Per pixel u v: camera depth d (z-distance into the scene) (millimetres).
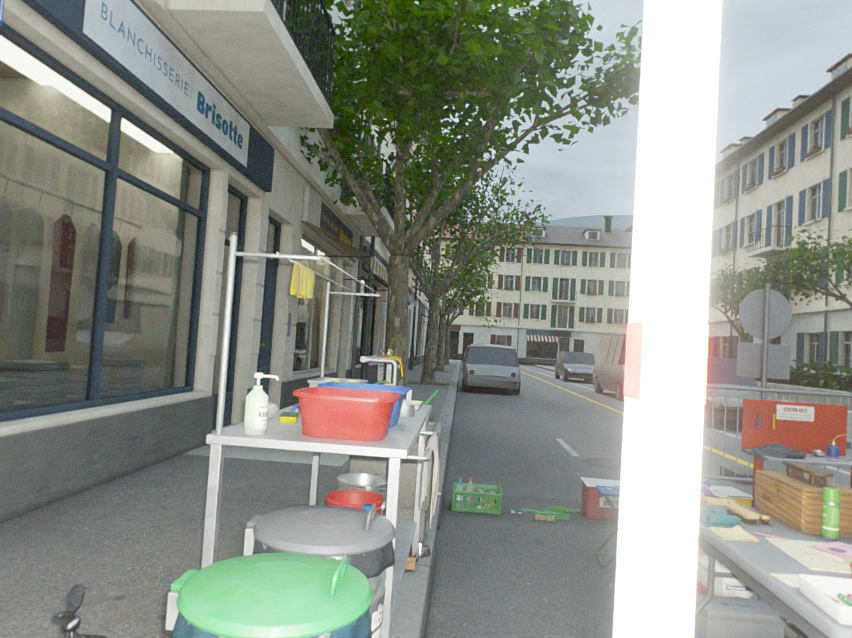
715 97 305
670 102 306
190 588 1187
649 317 302
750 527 2265
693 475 297
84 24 3971
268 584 1191
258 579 1212
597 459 7791
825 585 1638
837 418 5085
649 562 297
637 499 298
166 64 5040
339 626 1112
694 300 301
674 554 296
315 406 2044
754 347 7137
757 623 2624
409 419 2717
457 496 4937
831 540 2154
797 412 5109
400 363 4009
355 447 1946
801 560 1901
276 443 1964
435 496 2342
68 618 1435
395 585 2456
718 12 306
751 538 2083
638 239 322
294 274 2296
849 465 4636
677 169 304
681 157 304
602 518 4925
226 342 2012
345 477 3257
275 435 2049
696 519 296
